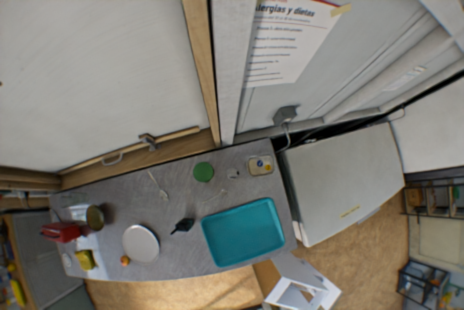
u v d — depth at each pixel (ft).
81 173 2.052
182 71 1.020
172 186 2.253
